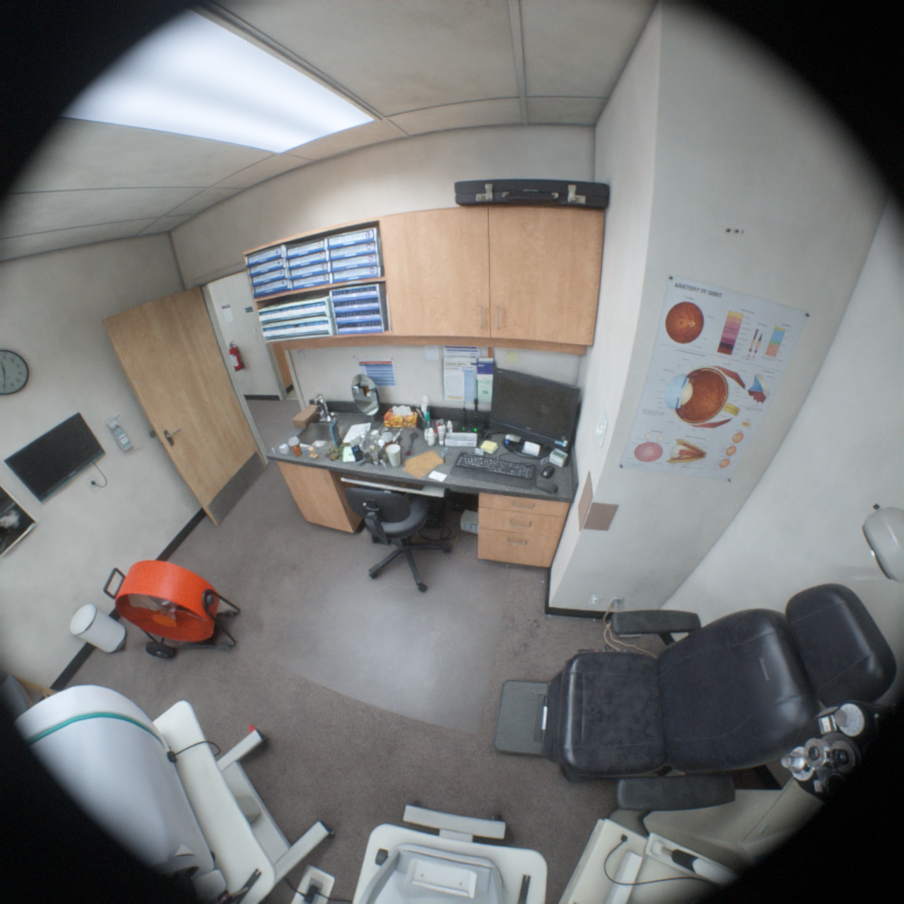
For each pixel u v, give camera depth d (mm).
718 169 429
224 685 1342
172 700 1189
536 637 1658
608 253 992
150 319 1581
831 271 437
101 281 1286
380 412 2278
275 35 339
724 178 435
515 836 794
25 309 871
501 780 1017
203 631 1518
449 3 326
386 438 1822
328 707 1329
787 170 359
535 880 406
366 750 1150
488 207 1093
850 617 346
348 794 957
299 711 1290
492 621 1773
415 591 1978
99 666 1221
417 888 379
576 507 1449
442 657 1597
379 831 530
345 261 1377
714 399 778
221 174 1055
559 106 796
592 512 1181
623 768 691
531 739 1100
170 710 726
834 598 398
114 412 1589
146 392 1654
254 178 1272
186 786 531
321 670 1507
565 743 821
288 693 1369
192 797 509
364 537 2374
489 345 1645
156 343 1674
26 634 886
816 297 491
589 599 1584
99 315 1339
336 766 1067
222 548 2243
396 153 1210
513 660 1555
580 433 1570
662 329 721
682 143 424
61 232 799
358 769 1065
